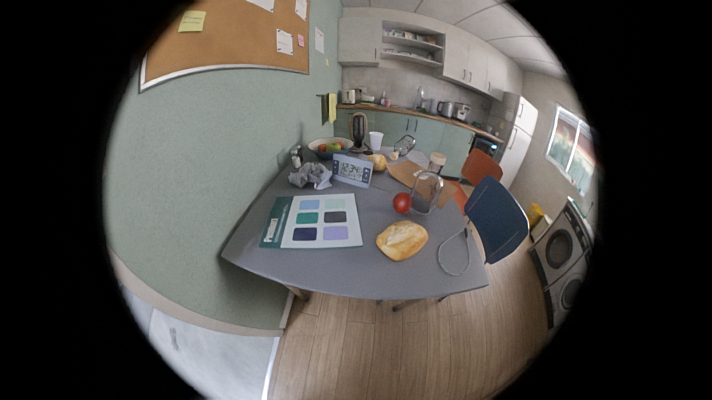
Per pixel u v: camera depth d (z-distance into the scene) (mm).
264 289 516
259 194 508
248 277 423
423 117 1375
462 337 486
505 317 445
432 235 361
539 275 529
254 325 385
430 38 949
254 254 303
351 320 705
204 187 257
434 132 1453
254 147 443
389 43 1214
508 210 390
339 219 400
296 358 471
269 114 485
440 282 256
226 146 315
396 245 296
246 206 437
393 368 429
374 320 702
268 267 283
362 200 472
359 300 812
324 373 411
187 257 188
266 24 227
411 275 279
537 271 583
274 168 596
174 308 90
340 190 510
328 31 779
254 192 477
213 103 224
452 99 1544
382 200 473
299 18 362
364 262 308
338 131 1623
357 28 952
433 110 1646
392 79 1560
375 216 418
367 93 1743
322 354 517
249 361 361
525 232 267
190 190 213
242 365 313
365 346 567
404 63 1381
